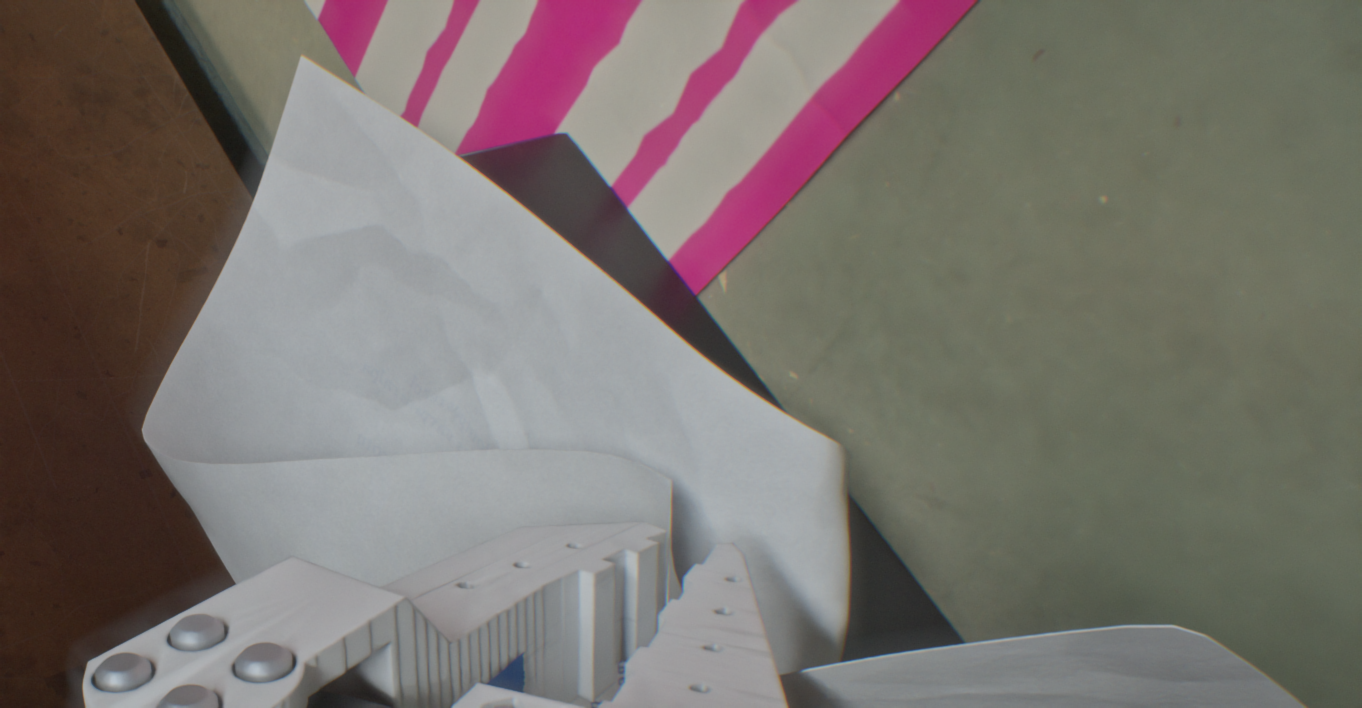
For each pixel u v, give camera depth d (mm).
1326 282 167
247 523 228
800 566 194
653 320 199
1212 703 144
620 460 199
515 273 221
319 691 140
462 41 291
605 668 175
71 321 324
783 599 197
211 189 357
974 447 214
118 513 300
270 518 225
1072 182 190
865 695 162
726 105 236
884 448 229
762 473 191
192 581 297
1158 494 192
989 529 216
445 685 151
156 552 298
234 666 133
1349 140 161
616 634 179
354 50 325
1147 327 187
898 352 222
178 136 364
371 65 321
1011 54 193
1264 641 185
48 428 307
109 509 300
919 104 207
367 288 247
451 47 295
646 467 196
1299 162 166
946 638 222
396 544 217
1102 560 201
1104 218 188
